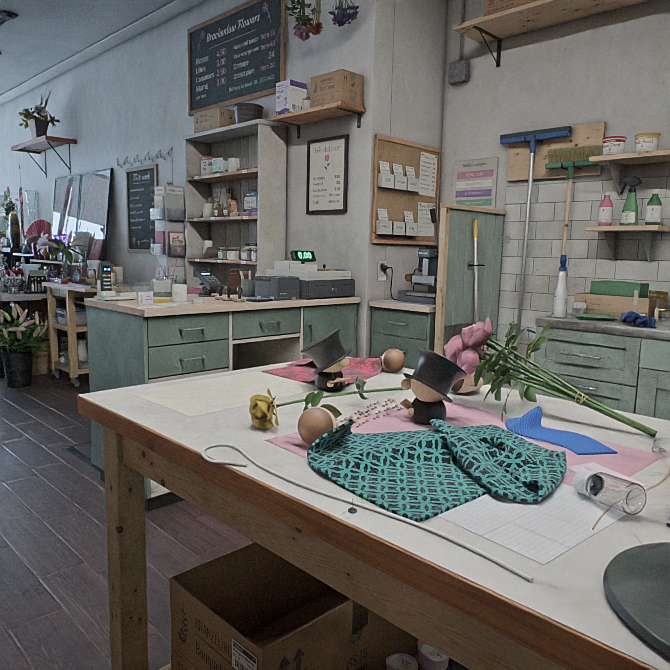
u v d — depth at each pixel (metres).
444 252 3.003
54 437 3.600
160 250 4.343
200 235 4.294
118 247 5.509
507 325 3.452
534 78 3.223
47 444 3.472
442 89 3.624
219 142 4.187
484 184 3.484
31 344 4.723
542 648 0.498
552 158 3.160
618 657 0.453
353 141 3.319
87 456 3.280
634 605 0.492
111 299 2.767
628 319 2.406
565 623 0.485
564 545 0.615
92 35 4.984
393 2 3.224
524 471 0.795
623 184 2.937
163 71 4.690
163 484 1.054
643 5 2.815
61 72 6.031
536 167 3.227
